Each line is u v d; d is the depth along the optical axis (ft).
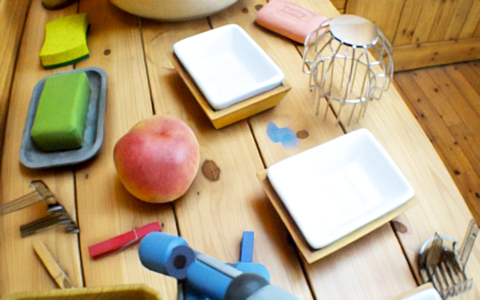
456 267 1.124
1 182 1.320
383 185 1.196
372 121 1.483
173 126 1.170
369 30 1.204
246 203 1.281
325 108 1.520
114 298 0.860
